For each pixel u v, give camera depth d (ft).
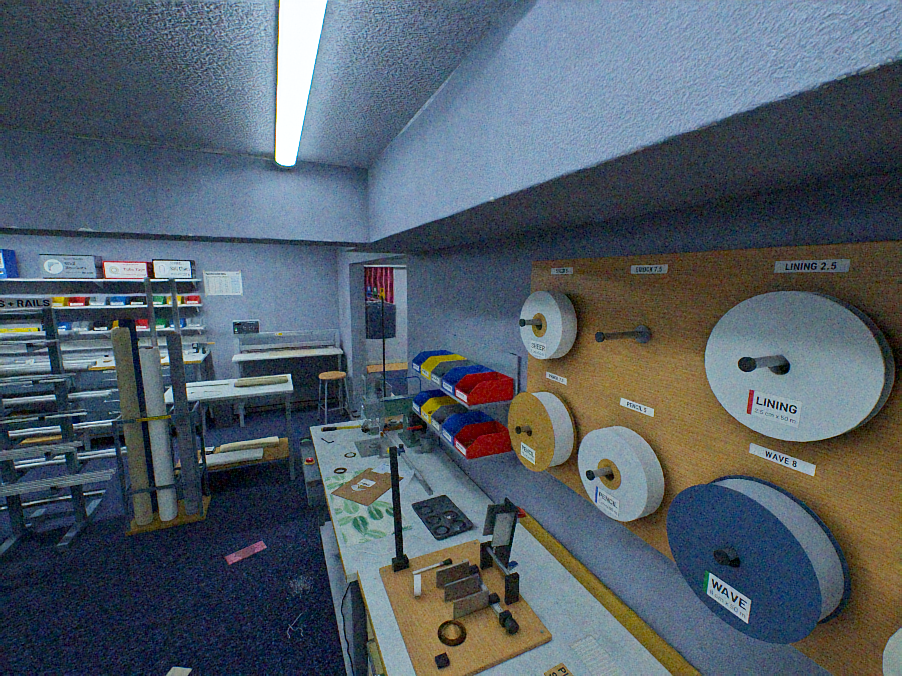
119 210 4.778
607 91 1.729
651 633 3.256
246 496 10.911
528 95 2.241
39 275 14.166
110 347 15.182
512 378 4.901
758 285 2.368
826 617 2.093
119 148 4.692
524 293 4.753
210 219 5.168
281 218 5.504
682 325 2.826
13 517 8.957
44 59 2.955
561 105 1.999
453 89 3.108
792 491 2.272
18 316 8.514
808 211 2.206
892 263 1.851
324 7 2.197
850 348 1.887
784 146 1.543
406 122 4.110
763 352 2.226
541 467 3.944
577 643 3.364
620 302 3.320
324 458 7.051
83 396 9.584
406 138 4.201
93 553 8.635
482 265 5.660
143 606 7.261
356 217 5.911
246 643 6.544
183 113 3.920
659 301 2.983
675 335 2.880
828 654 2.163
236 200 5.254
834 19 1.036
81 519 9.481
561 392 4.086
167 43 2.740
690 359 2.786
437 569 4.130
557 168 2.055
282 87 3.094
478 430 5.277
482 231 4.440
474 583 3.814
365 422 8.297
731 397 2.398
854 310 1.939
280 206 5.477
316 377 18.665
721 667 2.814
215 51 2.834
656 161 1.751
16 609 7.177
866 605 2.007
